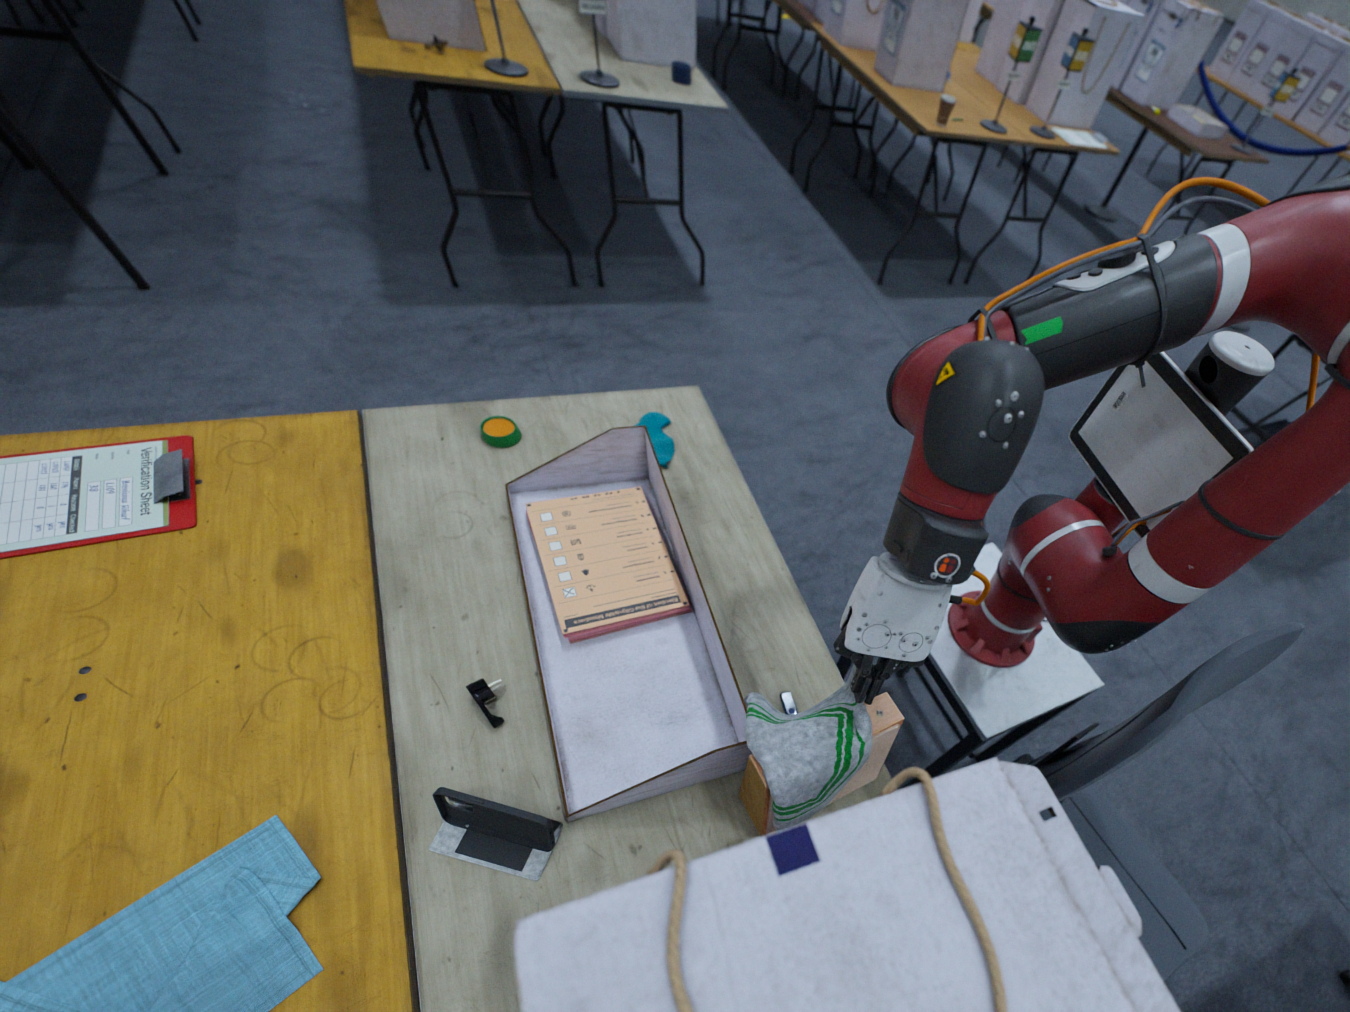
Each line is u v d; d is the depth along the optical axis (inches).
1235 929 63.81
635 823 28.36
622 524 36.33
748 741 24.63
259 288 86.36
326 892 24.42
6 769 24.44
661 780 27.10
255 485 34.06
